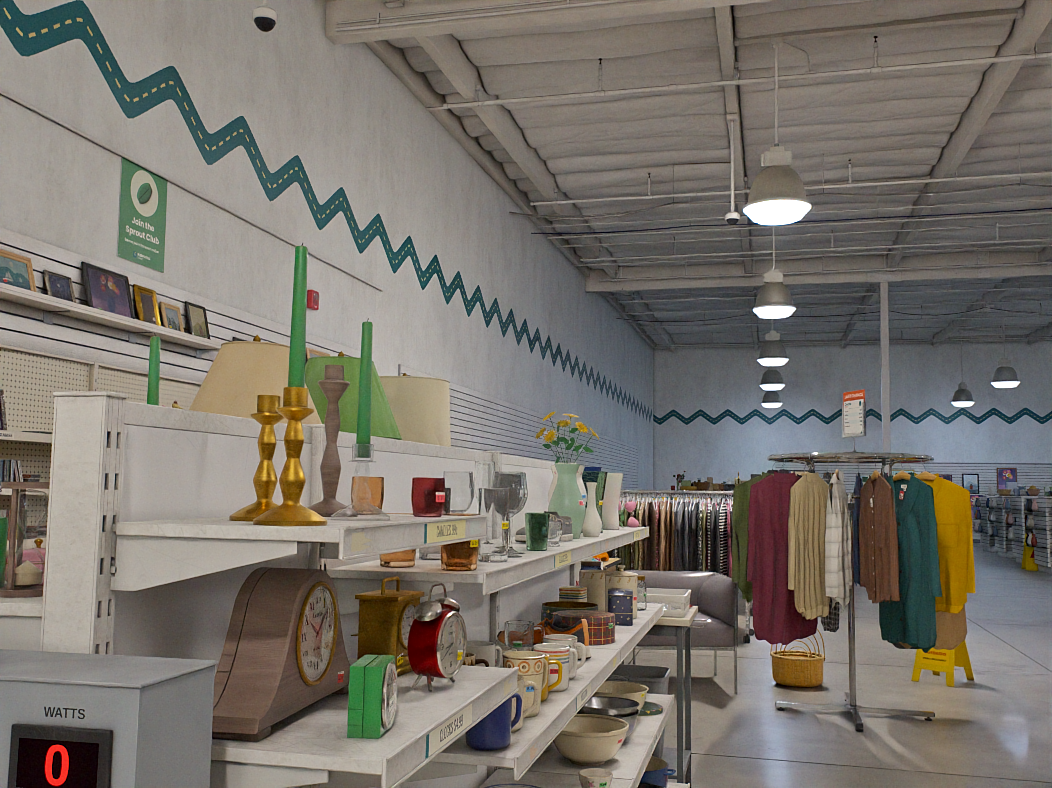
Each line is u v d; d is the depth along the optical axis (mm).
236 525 1197
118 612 1275
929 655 7024
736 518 6001
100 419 1222
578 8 7443
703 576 7141
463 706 1395
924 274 17691
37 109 4773
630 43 8961
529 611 3441
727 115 10070
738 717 5818
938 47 9079
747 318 25218
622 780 2824
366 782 1762
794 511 5542
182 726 1035
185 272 5997
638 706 3503
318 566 1791
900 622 5592
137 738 962
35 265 4753
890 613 5689
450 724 1343
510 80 9814
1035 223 14379
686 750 4435
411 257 9792
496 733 1745
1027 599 12782
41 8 4846
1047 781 4642
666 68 9570
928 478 5725
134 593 1307
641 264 18574
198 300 6095
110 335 5283
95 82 5221
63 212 4972
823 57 9221
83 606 1204
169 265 5839
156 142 5730
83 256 5083
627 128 11331
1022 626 10123
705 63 9419
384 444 2157
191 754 1051
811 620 5880
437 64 8884
